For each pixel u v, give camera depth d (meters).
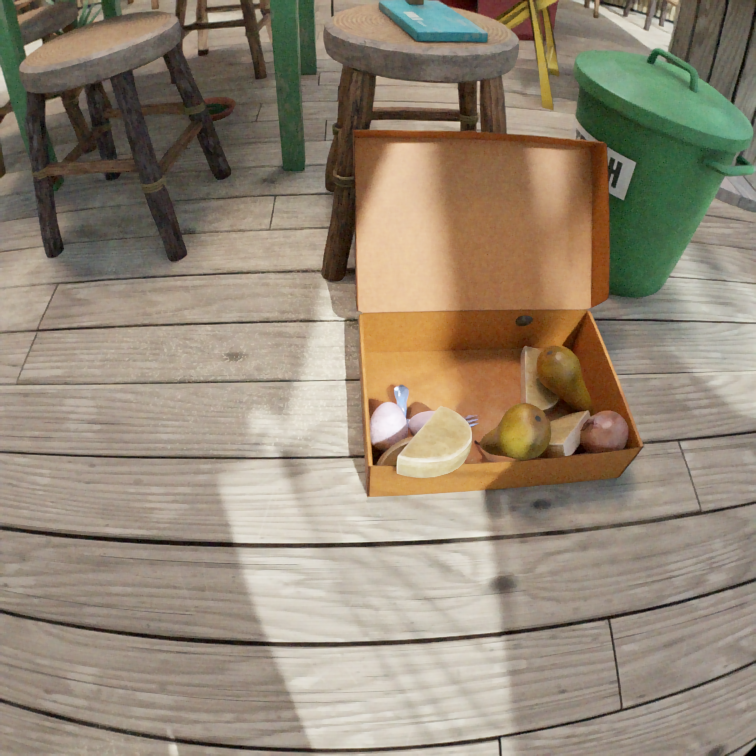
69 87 0.780
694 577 0.676
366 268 0.842
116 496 0.749
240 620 0.647
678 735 0.522
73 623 0.622
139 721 0.546
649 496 0.766
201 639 0.630
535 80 1.811
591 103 0.821
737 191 1.321
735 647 0.595
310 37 1.631
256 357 0.924
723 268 1.138
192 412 0.850
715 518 0.736
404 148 0.804
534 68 1.905
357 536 0.728
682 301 1.052
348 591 0.678
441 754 0.541
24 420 0.825
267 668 0.608
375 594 0.677
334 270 1.031
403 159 0.807
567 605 0.664
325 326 0.973
